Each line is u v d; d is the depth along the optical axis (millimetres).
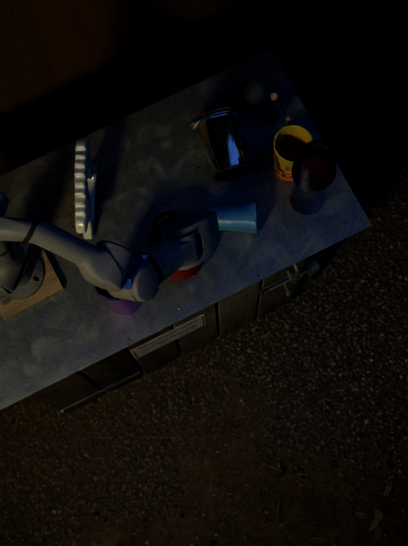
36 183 1806
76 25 1980
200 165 1805
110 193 1795
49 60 2062
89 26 2007
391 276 2515
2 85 2065
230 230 1740
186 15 2161
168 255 1471
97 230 1775
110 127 1833
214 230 1577
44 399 2037
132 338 1716
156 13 2088
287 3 2365
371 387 2431
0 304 1723
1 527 2368
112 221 1779
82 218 1662
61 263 1760
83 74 2192
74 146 1824
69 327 1725
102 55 2149
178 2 2089
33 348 1717
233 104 1837
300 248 1752
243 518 2355
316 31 2612
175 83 2472
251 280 1738
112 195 1794
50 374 1702
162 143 1820
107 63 2194
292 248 1753
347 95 2666
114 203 1789
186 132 1824
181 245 1498
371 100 2659
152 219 1778
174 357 2359
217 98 1842
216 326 2233
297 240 1757
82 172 1645
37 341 1720
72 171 1810
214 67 2503
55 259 1762
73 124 2414
